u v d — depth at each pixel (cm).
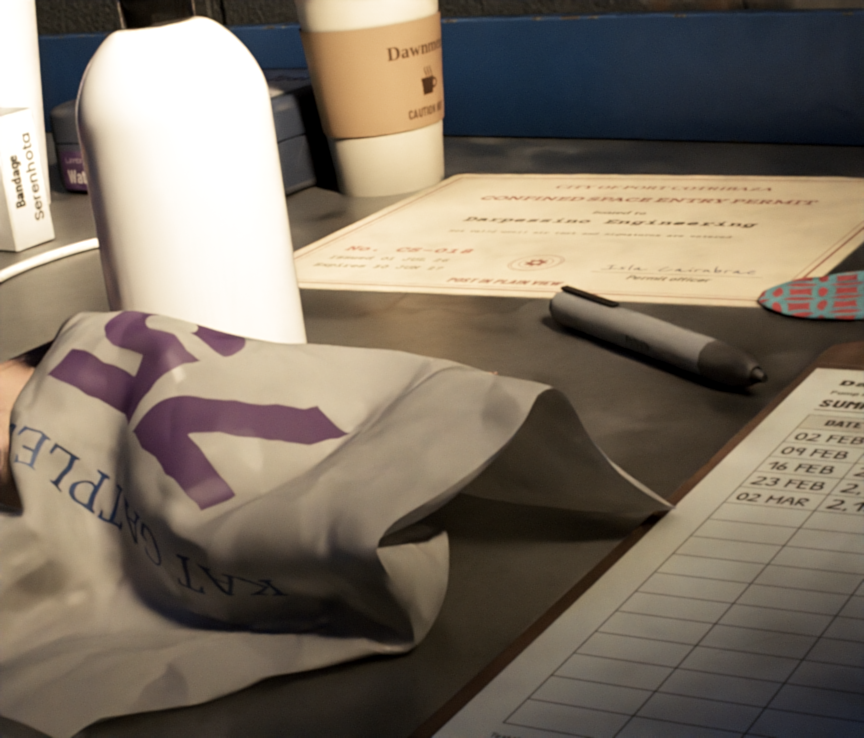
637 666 45.3
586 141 109.6
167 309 67.9
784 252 80.6
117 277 68.7
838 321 70.6
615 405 64.9
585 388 67.1
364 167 102.0
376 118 100.5
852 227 83.1
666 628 47.0
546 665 46.0
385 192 102.3
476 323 76.7
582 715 43.3
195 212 66.8
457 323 77.0
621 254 83.8
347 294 83.7
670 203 91.9
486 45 112.3
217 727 46.0
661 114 106.2
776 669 44.1
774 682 43.5
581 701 44.0
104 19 135.1
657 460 59.4
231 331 68.3
